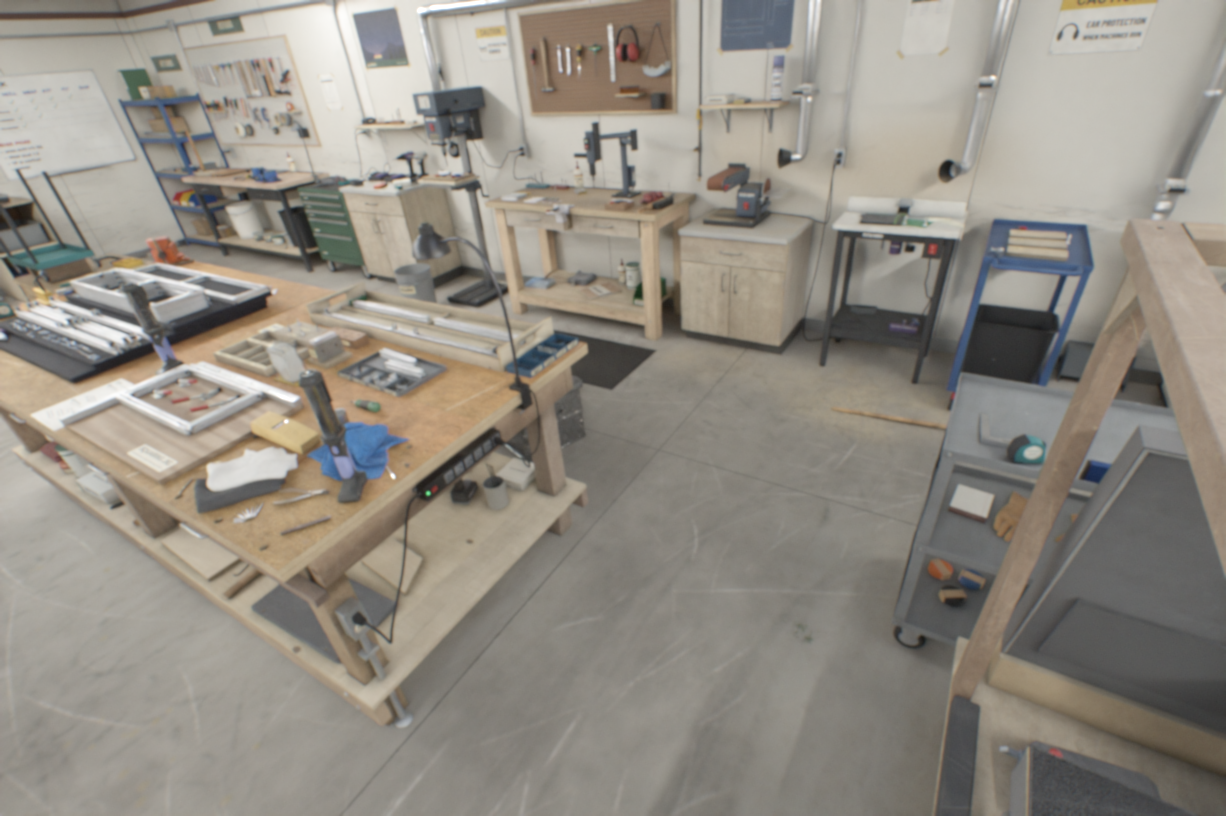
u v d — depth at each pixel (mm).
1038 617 1317
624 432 3220
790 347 3931
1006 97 2948
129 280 2878
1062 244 2792
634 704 1898
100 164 6613
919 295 3637
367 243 5427
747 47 3439
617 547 2492
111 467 1671
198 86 6386
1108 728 1415
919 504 2580
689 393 3521
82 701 2052
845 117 3335
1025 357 2890
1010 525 1780
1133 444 949
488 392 1882
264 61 5638
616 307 4223
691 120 3824
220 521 1450
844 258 3760
